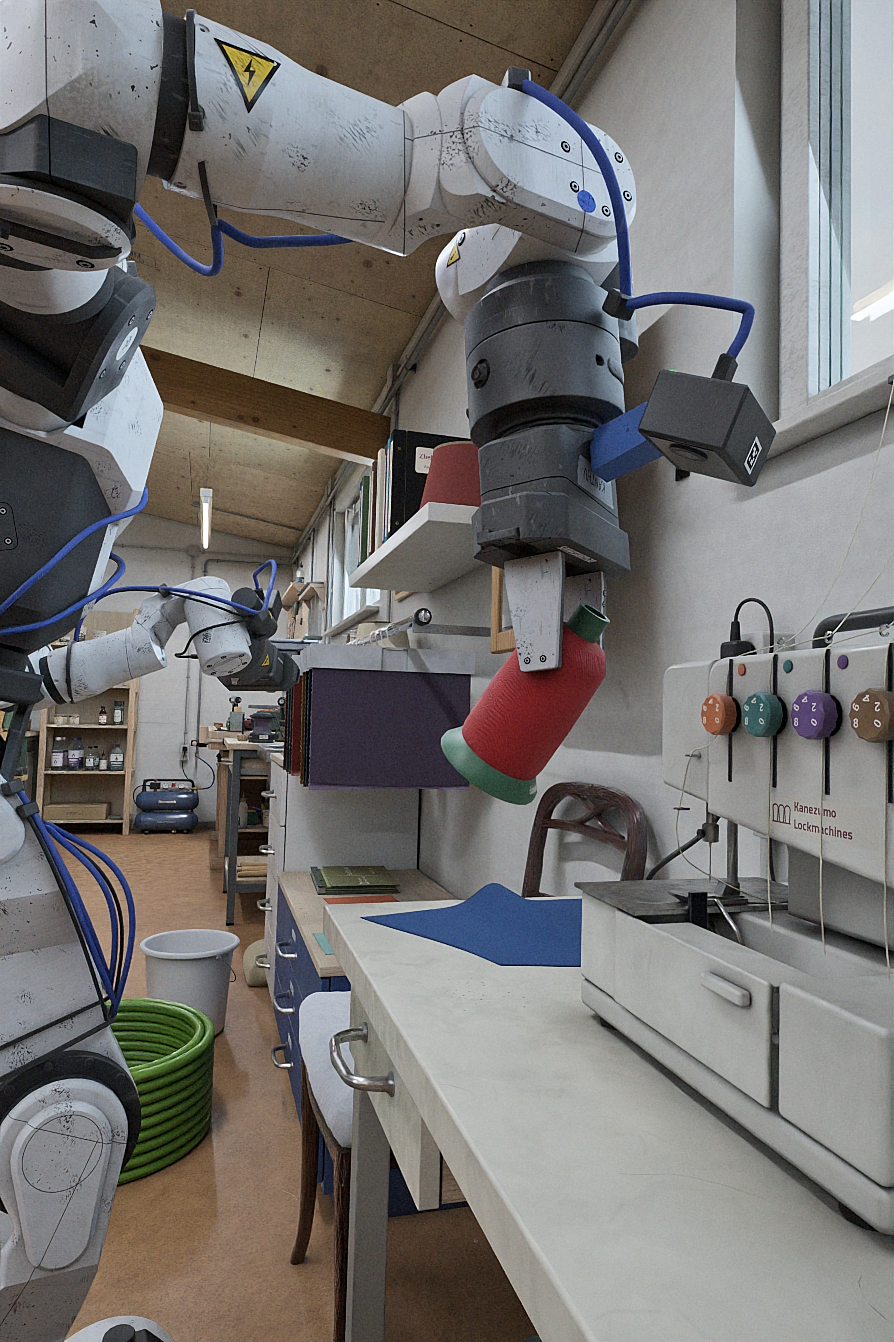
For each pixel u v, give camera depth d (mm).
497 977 771
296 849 2653
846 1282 360
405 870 2710
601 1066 579
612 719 1501
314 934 1888
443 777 2008
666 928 576
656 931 565
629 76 1543
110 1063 786
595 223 440
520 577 441
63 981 782
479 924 960
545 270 454
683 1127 494
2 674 755
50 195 361
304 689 2144
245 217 2642
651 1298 347
